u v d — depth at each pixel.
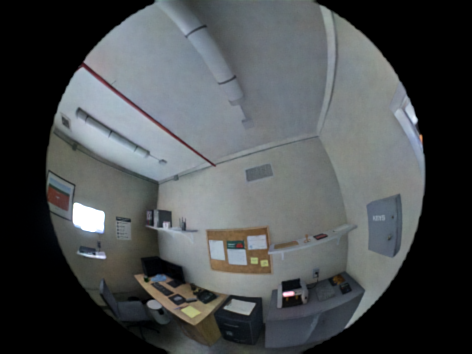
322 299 0.253
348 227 0.533
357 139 0.427
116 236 0.805
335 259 0.566
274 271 0.804
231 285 0.881
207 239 1.194
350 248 0.495
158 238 1.573
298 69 0.439
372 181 0.329
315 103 0.705
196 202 1.465
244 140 1.221
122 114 0.515
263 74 0.522
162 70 0.371
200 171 1.619
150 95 0.505
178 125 0.869
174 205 1.630
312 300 0.312
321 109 0.756
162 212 1.414
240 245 1.037
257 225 1.066
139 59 0.210
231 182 1.353
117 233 0.846
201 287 0.971
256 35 0.250
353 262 0.360
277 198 1.081
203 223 1.315
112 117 0.471
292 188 1.049
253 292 0.759
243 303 0.617
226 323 0.344
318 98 0.644
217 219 1.262
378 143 0.224
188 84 0.536
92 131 0.404
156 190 1.931
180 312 0.363
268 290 0.717
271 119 0.940
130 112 0.546
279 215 1.015
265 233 0.991
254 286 0.795
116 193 1.057
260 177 1.222
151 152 1.132
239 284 0.859
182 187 1.675
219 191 1.378
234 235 1.103
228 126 0.993
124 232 0.981
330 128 0.762
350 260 0.421
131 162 1.206
